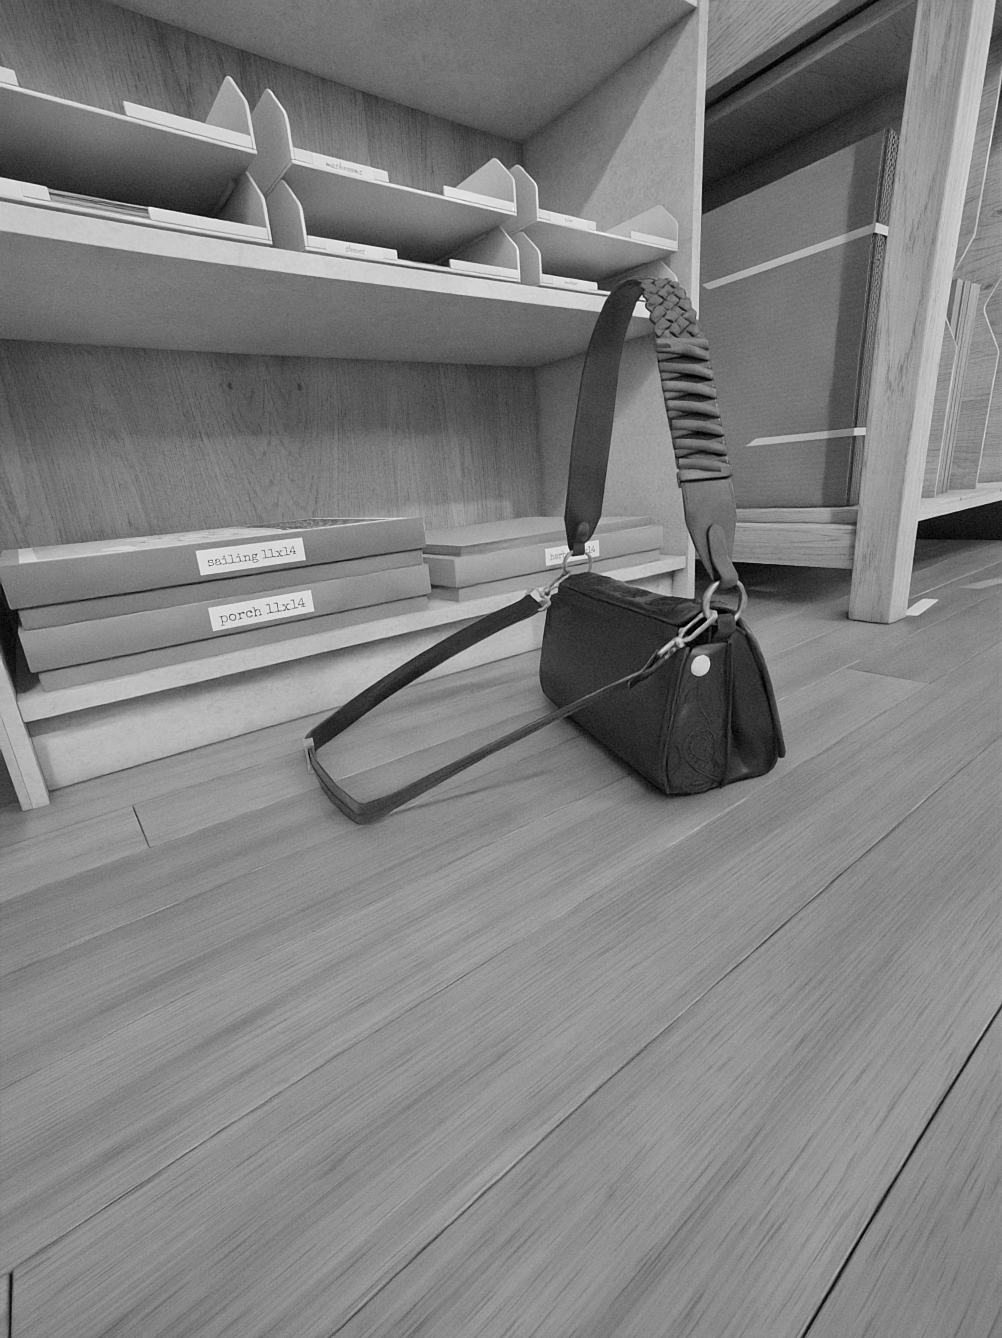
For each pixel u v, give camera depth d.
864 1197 0.203
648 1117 0.231
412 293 0.643
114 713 0.562
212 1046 0.276
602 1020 0.273
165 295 0.591
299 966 0.318
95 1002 0.307
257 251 0.538
